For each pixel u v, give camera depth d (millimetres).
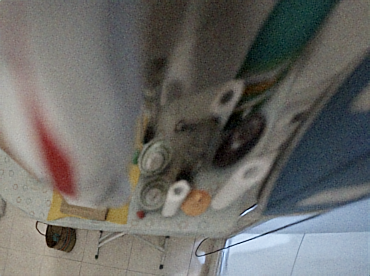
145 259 1201
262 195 303
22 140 103
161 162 362
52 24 63
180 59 353
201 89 383
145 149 364
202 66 357
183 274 1104
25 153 110
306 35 250
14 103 93
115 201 200
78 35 64
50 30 64
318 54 353
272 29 250
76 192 143
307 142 273
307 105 410
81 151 94
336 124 254
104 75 72
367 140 236
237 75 284
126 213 389
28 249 1608
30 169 124
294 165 272
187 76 369
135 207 383
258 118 267
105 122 82
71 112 79
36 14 63
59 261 1476
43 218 477
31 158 111
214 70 361
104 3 65
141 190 362
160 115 379
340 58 360
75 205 420
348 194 251
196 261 1084
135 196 385
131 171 392
